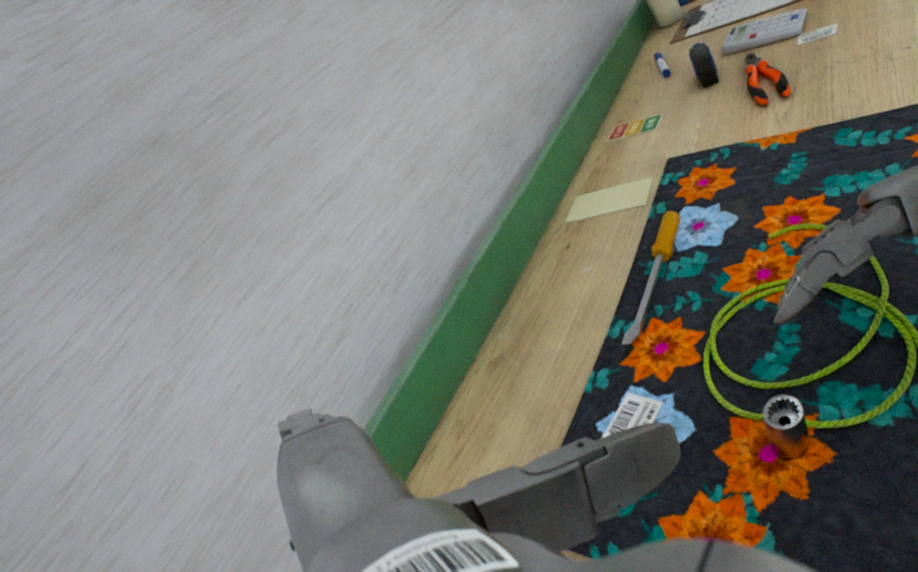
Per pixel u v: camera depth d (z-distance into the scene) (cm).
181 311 43.8
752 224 47.8
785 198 47.0
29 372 34.2
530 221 72.0
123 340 39.8
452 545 8.3
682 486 34.0
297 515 12.6
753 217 48.3
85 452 36.8
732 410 35.2
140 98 41.0
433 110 68.4
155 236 42.2
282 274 51.7
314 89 54.8
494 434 51.0
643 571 6.0
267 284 50.4
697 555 5.8
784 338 36.6
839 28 62.8
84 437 36.8
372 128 60.7
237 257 48.1
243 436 47.6
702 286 46.7
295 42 53.0
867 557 23.3
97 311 38.3
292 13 52.6
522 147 82.9
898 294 32.1
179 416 43.1
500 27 80.5
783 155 51.6
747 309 41.2
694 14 101.7
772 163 52.0
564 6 97.1
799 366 34.1
